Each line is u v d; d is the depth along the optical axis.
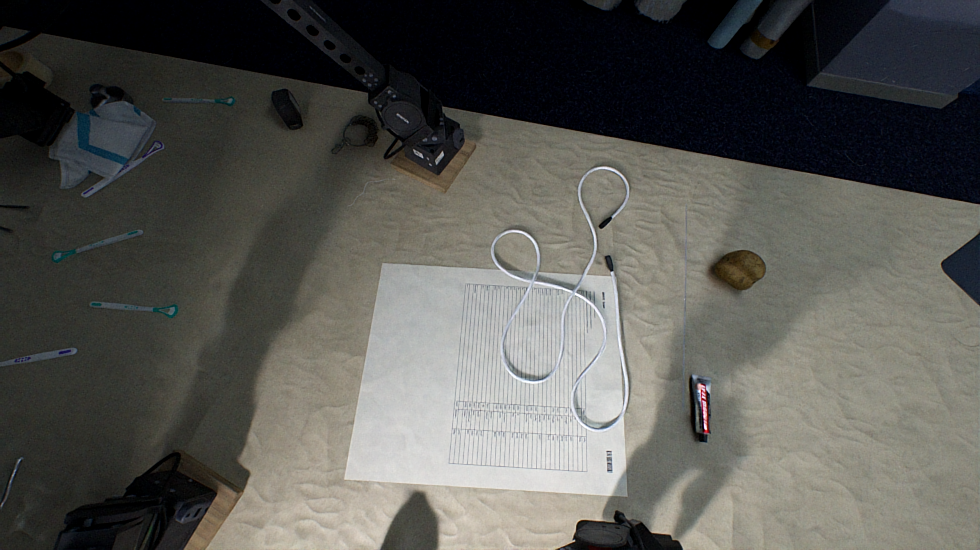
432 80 1.991
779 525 0.604
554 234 0.772
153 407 0.647
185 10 2.133
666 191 0.811
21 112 0.615
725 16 2.004
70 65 0.902
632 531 0.433
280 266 0.738
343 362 0.678
